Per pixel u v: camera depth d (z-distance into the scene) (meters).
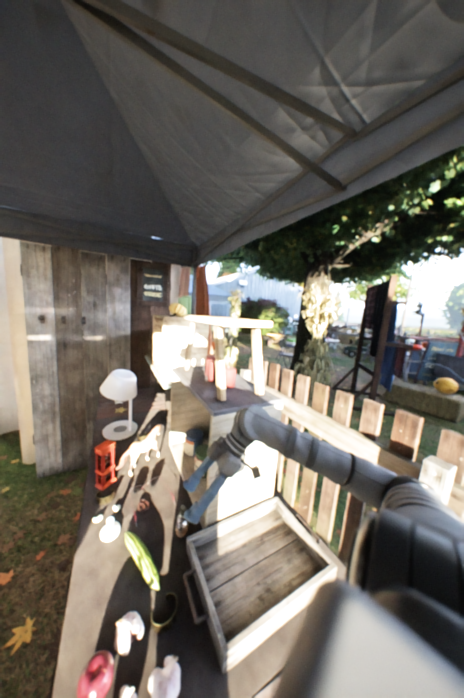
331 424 0.865
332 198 0.789
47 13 0.775
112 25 0.392
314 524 1.419
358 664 0.068
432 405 3.209
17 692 0.738
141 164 1.275
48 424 1.628
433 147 0.537
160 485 0.859
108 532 0.657
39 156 1.139
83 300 1.604
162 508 0.760
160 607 0.507
